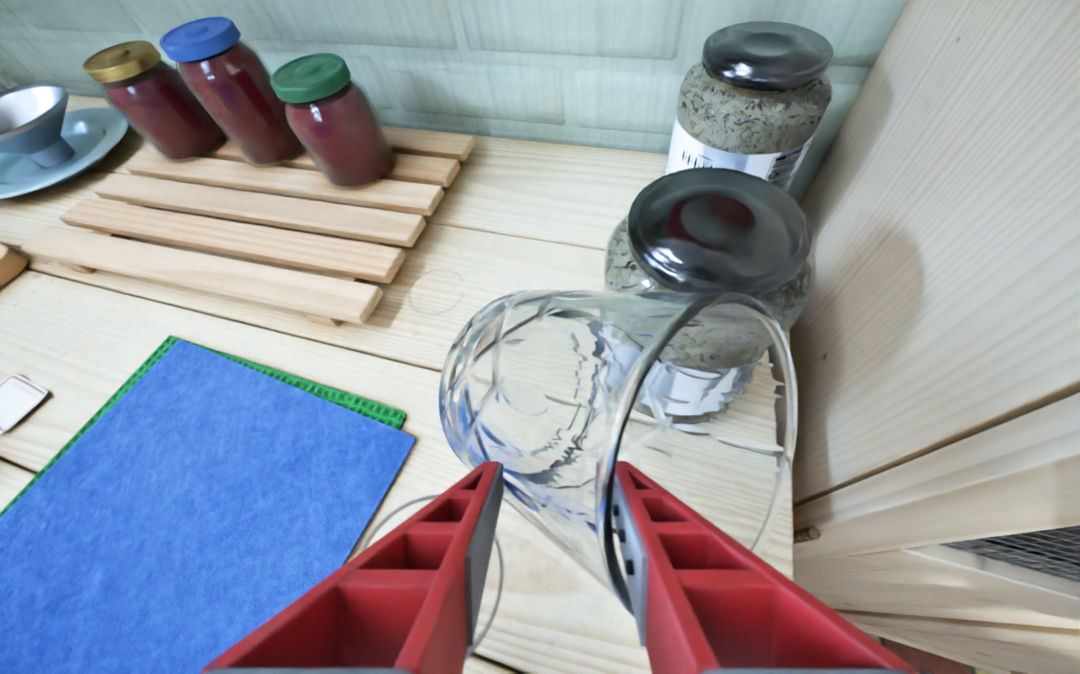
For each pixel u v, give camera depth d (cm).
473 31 40.9
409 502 27.0
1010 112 18.3
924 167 23.9
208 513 27.2
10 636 24.2
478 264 38.3
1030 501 16.4
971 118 20.7
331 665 6.0
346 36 45.3
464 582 6.8
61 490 29.0
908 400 21.2
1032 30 18.0
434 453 28.7
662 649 5.9
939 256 21.1
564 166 45.3
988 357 16.9
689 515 8.1
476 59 43.4
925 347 20.7
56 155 52.7
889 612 53.3
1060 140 15.6
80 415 32.9
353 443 29.0
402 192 40.8
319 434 29.6
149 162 47.8
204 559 25.6
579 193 42.6
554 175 44.6
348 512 26.5
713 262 18.0
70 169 49.8
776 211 19.4
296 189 42.6
